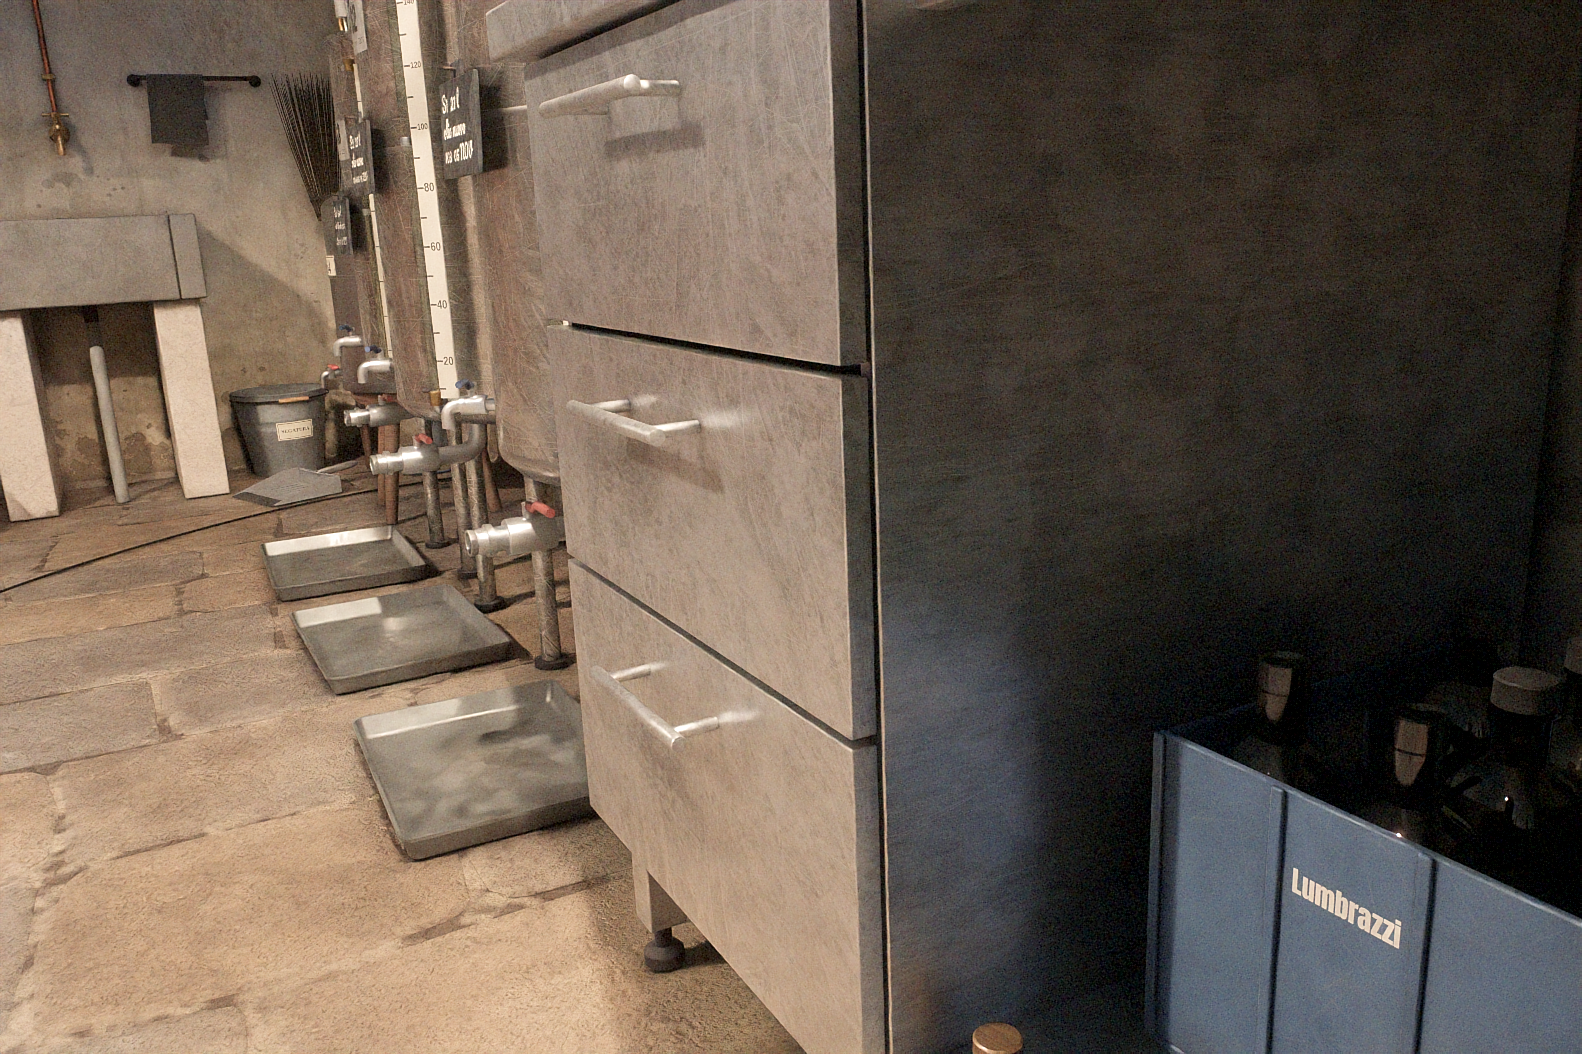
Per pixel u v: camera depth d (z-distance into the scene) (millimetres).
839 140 628
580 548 1103
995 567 731
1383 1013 629
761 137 691
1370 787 850
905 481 688
